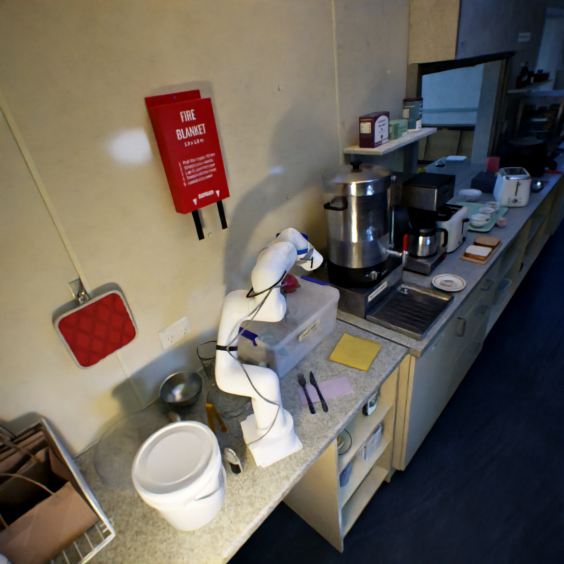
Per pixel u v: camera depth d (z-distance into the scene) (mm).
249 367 938
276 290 898
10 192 802
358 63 1553
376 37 1594
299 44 1286
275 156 1355
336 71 1462
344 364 1291
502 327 2671
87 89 853
